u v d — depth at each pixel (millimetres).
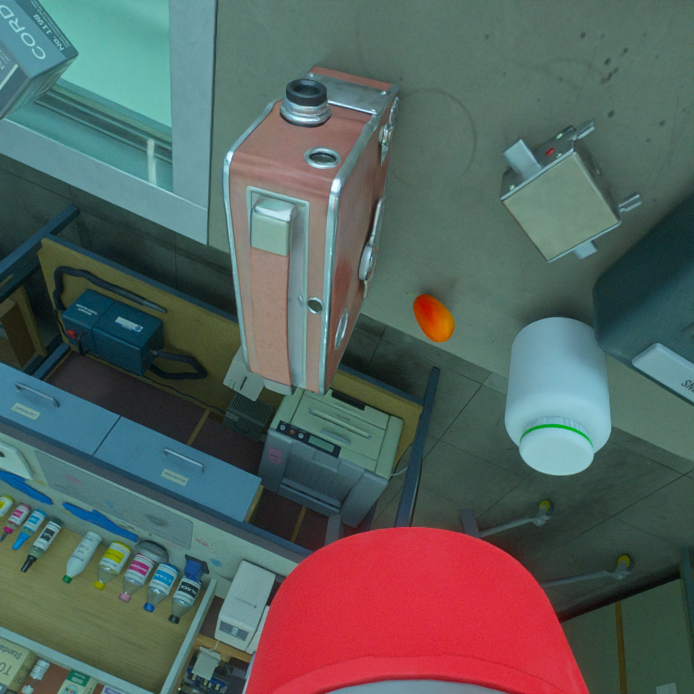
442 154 296
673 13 222
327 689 73
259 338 252
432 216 327
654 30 228
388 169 309
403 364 1817
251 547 1247
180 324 1715
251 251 217
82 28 443
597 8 228
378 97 252
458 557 113
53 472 1298
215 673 2746
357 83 263
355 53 272
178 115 331
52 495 1456
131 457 1297
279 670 96
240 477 1345
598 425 286
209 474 1327
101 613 1568
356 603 102
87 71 407
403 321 398
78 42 428
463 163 296
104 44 438
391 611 98
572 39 239
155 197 387
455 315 378
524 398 297
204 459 1347
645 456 1771
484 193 305
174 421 2058
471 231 326
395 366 1838
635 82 244
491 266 339
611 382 378
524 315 359
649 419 392
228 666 1774
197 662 1778
